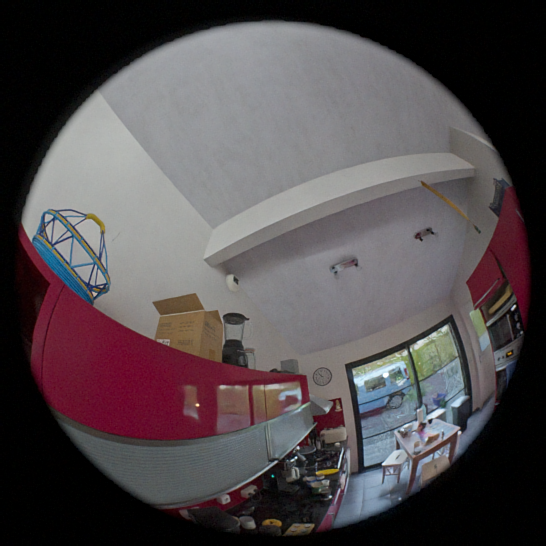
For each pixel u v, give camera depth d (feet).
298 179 3.781
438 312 5.510
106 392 0.447
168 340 1.760
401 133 2.183
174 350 1.216
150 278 2.287
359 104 1.848
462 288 4.083
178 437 0.719
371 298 5.521
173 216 3.229
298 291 5.363
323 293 5.394
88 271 1.166
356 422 4.852
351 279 4.976
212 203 4.107
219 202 4.118
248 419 1.584
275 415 2.139
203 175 3.408
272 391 2.423
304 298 5.562
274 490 1.306
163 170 2.996
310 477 1.697
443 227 3.313
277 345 6.250
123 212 1.887
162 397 0.858
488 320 1.411
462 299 4.134
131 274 1.926
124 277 1.784
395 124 2.012
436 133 1.506
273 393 2.421
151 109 1.437
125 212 1.932
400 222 3.580
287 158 3.303
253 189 3.937
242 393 1.766
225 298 4.269
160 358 1.042
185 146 2.659
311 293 5.406
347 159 3.247
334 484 1.218
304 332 6.914
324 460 2.773
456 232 3.250
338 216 3.727
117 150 1.493
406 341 5.930
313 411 3.755
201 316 1.903
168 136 2.290
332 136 2.765
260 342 5.111
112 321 0.754
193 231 3.845
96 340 0.566
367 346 6.996
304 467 2.475
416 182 2.287
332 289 5.270
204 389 1.300
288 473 1.715
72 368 0.273
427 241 3.788
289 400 2.824
